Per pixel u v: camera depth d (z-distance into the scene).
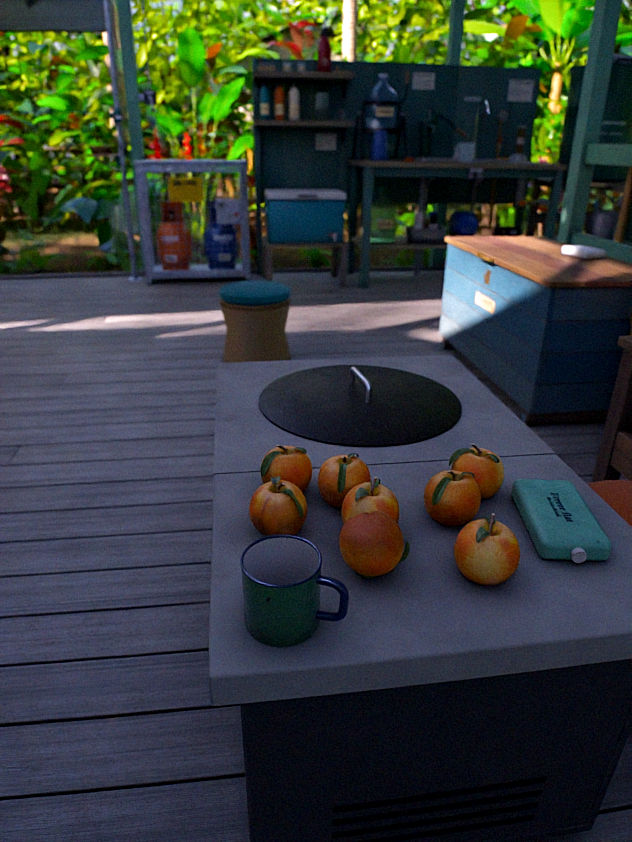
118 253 5.640
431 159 4.133
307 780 0.727
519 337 2.253
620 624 0.641
